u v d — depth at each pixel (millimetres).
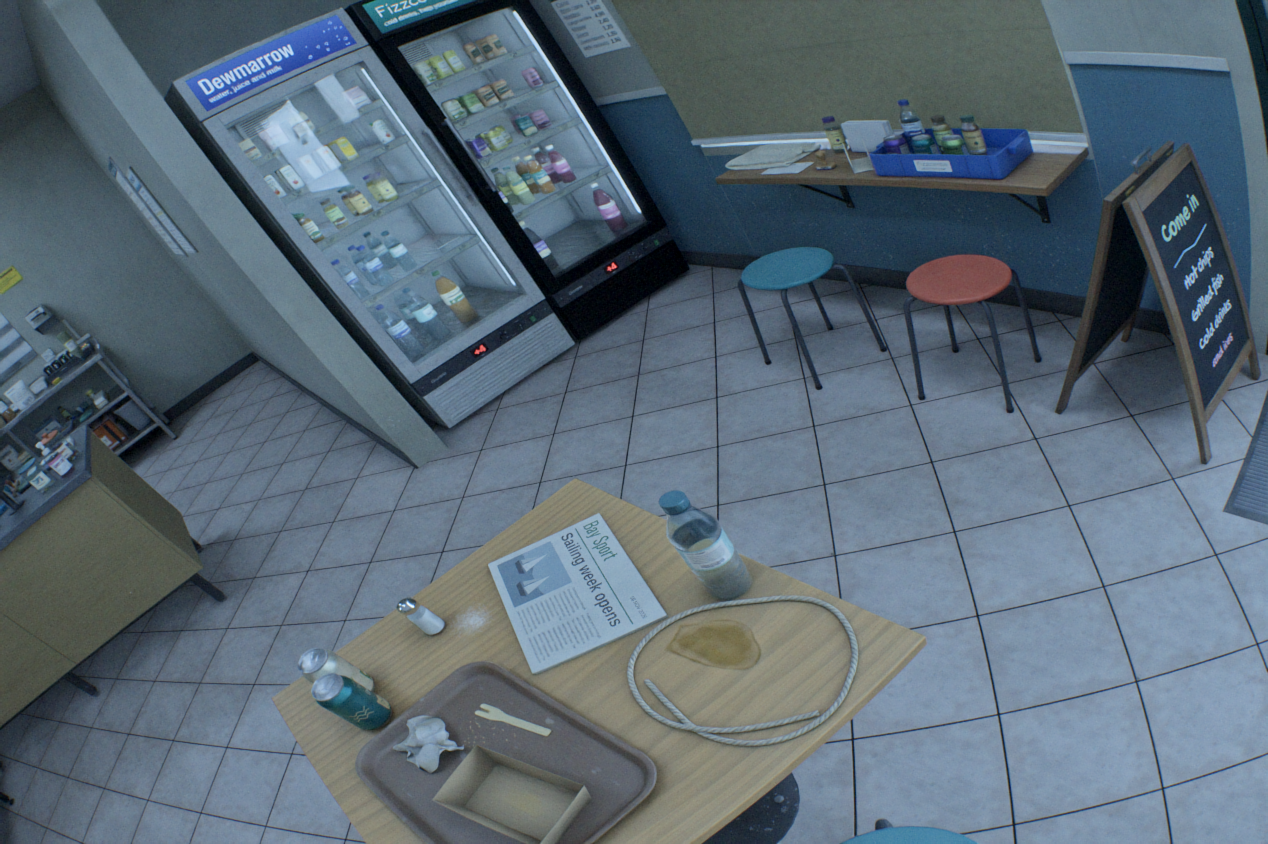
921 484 1915
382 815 840
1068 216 1926
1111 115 1526
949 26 1651
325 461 3419
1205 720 1005
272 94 2242
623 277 3354
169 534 2587
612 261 3293
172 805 1834
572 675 956
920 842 782
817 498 2037
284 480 3429
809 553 1882
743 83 2421
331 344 2657
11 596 2167
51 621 2284
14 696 2223
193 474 4000
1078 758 1098
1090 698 1197
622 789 768
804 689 803
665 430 2590
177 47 2473
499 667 987
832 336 2676
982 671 1380
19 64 2942
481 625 1102
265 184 2361
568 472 2601
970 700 1334
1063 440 1809
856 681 783
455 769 873
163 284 4740
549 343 3246
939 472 1922
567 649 991
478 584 1188
